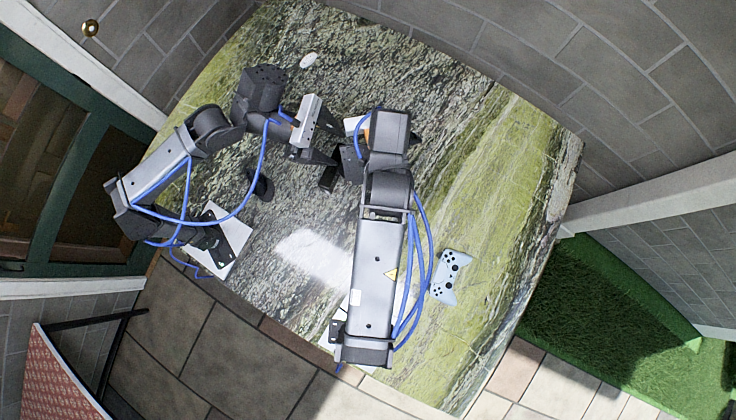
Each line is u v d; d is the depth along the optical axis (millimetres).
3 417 579
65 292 965
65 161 776
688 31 341
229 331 1571
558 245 1609
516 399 1482
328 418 1491
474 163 870
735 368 1232
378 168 389
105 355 1425
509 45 825
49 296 858
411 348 794
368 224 336
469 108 899
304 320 810
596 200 1141
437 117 894
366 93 909
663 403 1355
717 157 477
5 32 326
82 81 685
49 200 761
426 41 1036
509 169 867
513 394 1488
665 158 726
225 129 405
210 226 833
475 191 857
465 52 980
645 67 533
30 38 407
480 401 1489
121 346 1548
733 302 867
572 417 1438
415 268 827
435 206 852
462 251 832
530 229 838
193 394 1508
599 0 475
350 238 842
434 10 862
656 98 581
